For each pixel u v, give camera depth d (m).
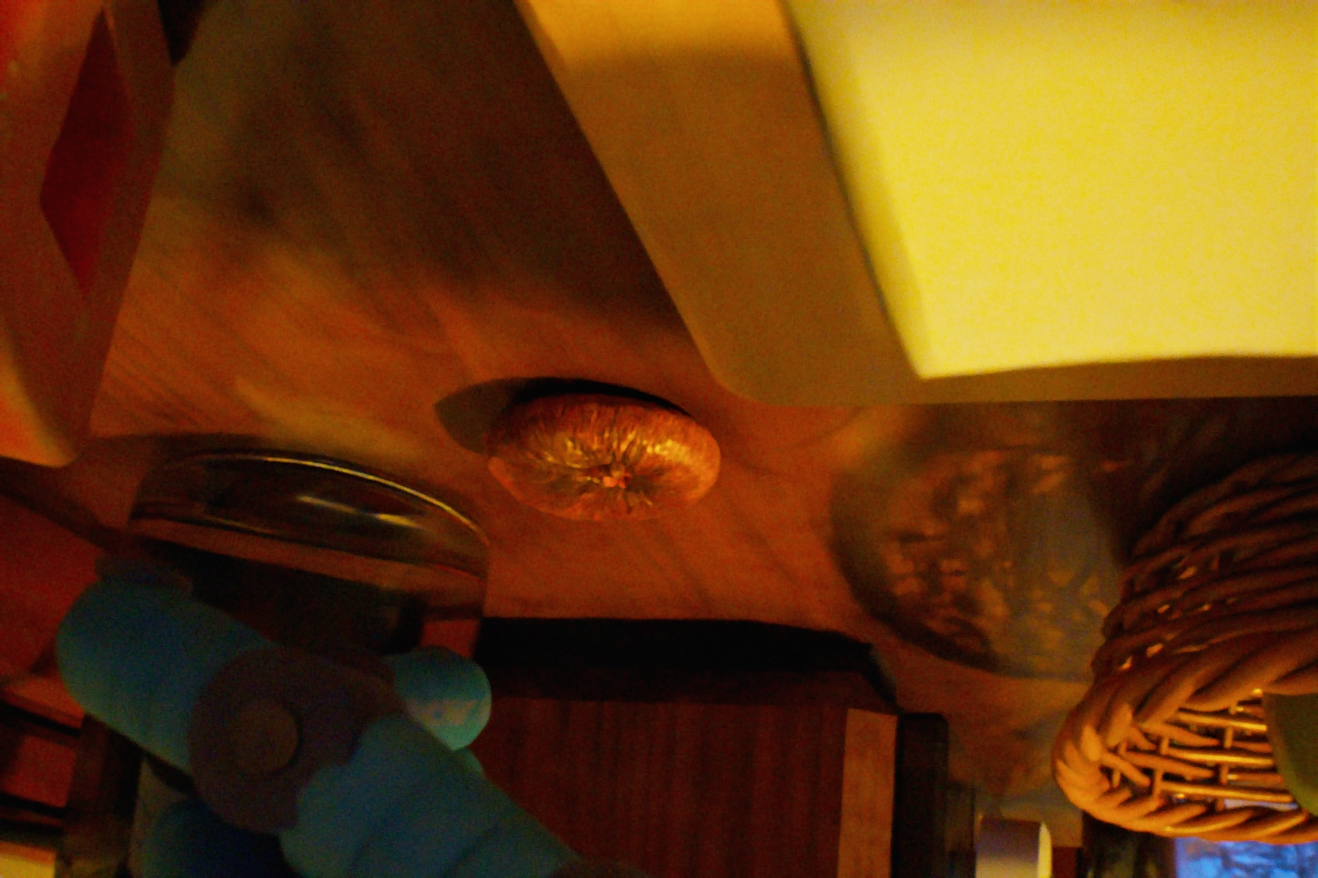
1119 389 0.212
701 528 0.345
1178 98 0.068
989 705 0.502
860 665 0.428
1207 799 0.563
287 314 0.254
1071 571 0.349
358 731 0.119
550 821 0.409
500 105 0.188
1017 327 0.093
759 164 0.166
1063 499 0.303
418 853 0.113
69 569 0.385
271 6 0.171
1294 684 0.226
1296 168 0.073
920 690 0.488
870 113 0.073
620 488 0.283
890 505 0.317
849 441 0.285
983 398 0.220
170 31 0.178
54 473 0.357
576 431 0.263
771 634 0.434
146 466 0.344
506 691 0.434
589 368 0.264
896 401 0.224
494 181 0.206
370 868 0.113
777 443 0.289
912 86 0.070
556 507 0.293
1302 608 0.235
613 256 0.223
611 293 0.235
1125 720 0.265
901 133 0.074
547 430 0.265
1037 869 0.385
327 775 0.117
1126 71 0.067
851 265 0.186
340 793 0.116
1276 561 0.247
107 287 0.166
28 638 0.367
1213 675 0.238
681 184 0.171
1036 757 0.591
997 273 0.088
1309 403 0.247
